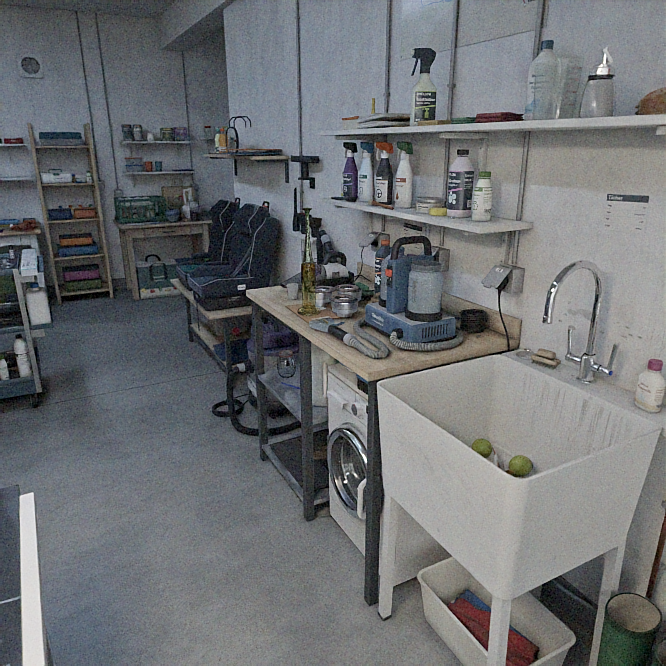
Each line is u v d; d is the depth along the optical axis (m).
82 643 1.733
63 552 2.122
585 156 1.514
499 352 1.854
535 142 1.657
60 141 5.083
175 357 4.070
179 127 5.712
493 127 1.506
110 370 3.838
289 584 1.966
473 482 1.222
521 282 1.779
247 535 2.214
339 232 2.858
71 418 3.165
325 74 2.730
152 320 4.929
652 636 1.349
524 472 1.626
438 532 1.404
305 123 3.011
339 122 2.681
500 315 1.805
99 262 5.844
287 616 1.832
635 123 1.151
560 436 1.582
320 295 2.152
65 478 2.594
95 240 5.763
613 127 1.315
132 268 5.451
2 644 0.902
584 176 1.526
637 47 1.339
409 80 2.148
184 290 3.886
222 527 2.261
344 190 2.451
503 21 1.688
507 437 1.772
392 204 2.227
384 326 1.846
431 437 1.338
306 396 2.107
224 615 1.837
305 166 2.971
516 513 1.134
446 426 1.724
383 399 1.517
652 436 1.283
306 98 2.954
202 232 5.686
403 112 2.214
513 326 1.830
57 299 5.399
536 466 1.674
